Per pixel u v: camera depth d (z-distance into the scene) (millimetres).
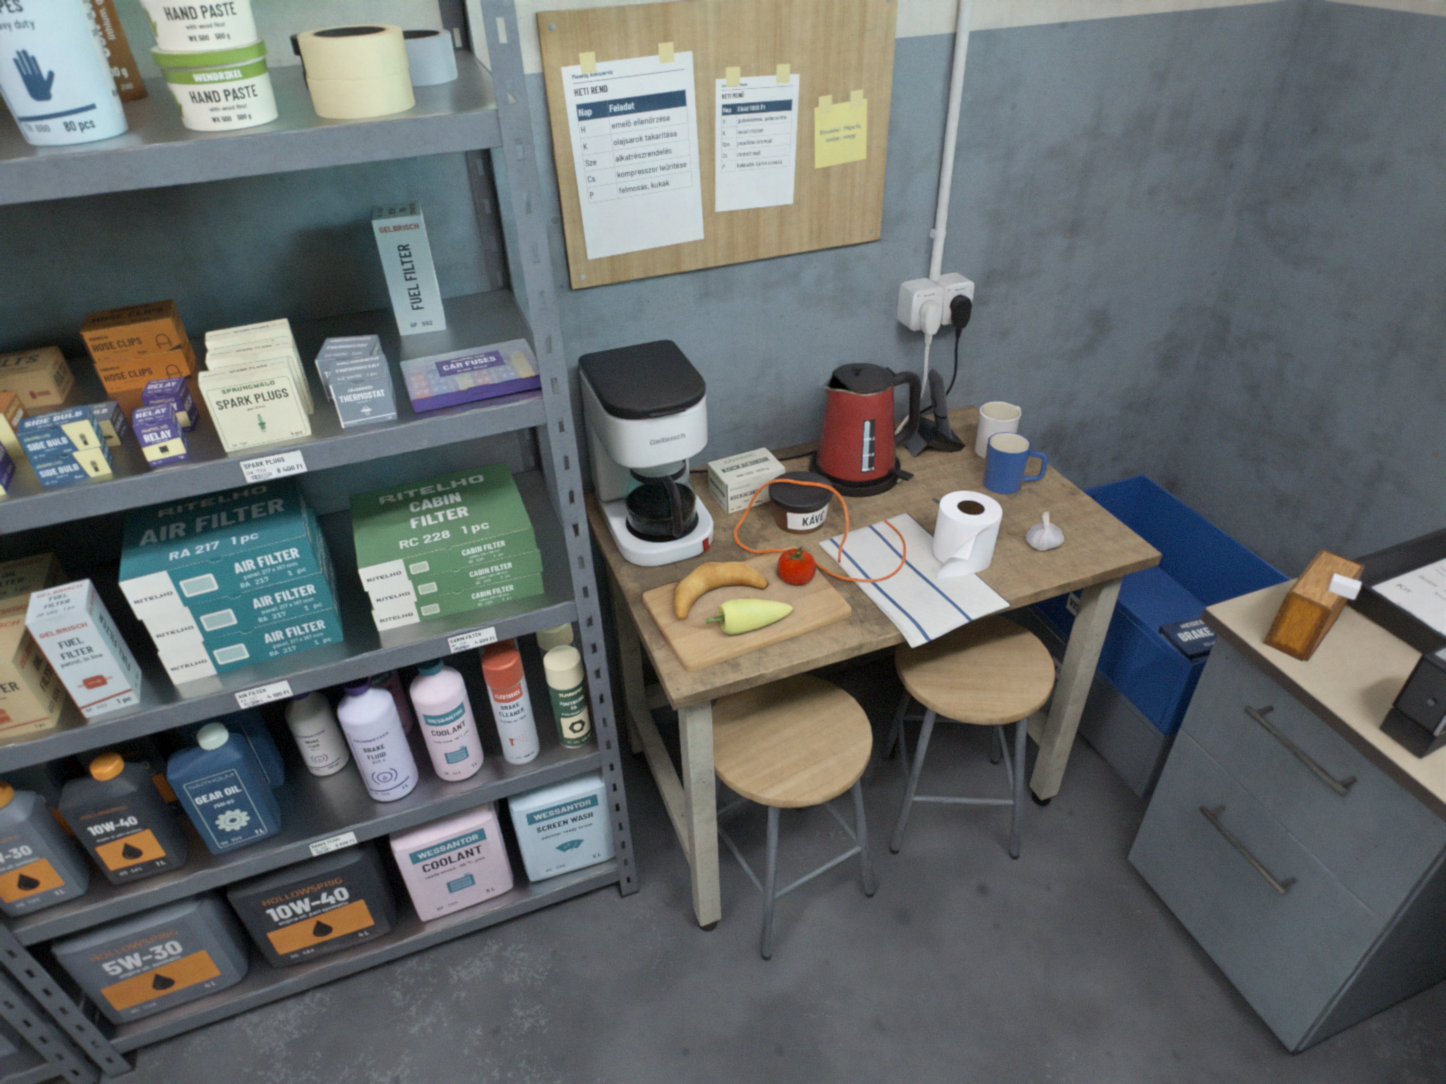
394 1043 1712
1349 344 1903
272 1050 1707
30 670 1234
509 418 1234
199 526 1302
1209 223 2048
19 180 902
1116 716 2108
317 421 1199
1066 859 1986
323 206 1391
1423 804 1222
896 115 1641
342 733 1718
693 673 1430
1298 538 2127
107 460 1109
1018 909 1896
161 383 1170
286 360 1129
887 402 1728
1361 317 1866
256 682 1326
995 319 1980
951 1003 1746
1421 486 1832
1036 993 1757
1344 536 2016
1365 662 1399
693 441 1539
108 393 1278
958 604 1538
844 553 1656
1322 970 1488
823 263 1753
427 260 1357
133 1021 1657
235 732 1520
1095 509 1752
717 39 1450
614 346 1692
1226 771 1588
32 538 1507
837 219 1699
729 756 1652
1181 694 1893
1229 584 2212
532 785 1650
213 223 1351
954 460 1903
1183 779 1692
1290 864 1499
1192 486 2390
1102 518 1728
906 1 1535
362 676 1382
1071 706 1893
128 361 1266
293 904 1638
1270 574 2093
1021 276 1941
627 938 1866
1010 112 1719
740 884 1957
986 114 1703
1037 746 2235
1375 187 1780
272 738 1618
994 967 1799
